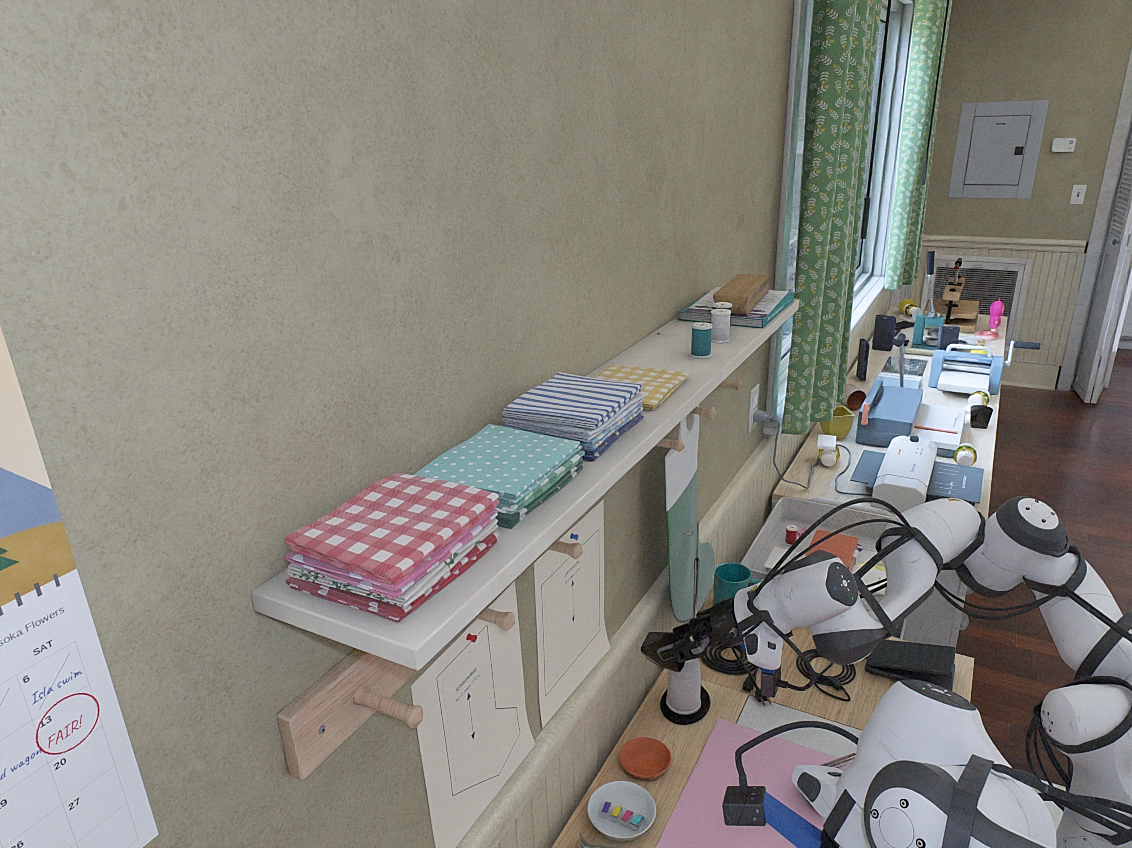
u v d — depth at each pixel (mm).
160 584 566
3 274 447
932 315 3392
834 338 2059
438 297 798
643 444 896
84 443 502
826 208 1853
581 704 1235
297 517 673
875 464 2330
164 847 605
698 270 1481
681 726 1454
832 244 1966
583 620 1250
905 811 644
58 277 473
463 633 938
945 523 1383
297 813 731
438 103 753
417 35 714
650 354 1204
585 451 850
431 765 919
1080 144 4658
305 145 620
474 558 665
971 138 4918
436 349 808
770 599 1241
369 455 742
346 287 683
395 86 699
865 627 1261
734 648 1655
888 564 1397
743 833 1236
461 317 838
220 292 573
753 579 1743
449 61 758
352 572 596
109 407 513
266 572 652
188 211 541
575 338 1079
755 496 2185
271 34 578
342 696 732
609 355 1186
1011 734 2410
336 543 613
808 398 2026
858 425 2560
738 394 1866
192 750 614
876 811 663
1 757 480
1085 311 4918
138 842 574
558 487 784
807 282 1920
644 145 1182
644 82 1148
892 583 1379
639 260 1231
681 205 1353
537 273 963
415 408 792
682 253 1393
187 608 589
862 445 2572
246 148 574
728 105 1488
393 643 572
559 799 1277
